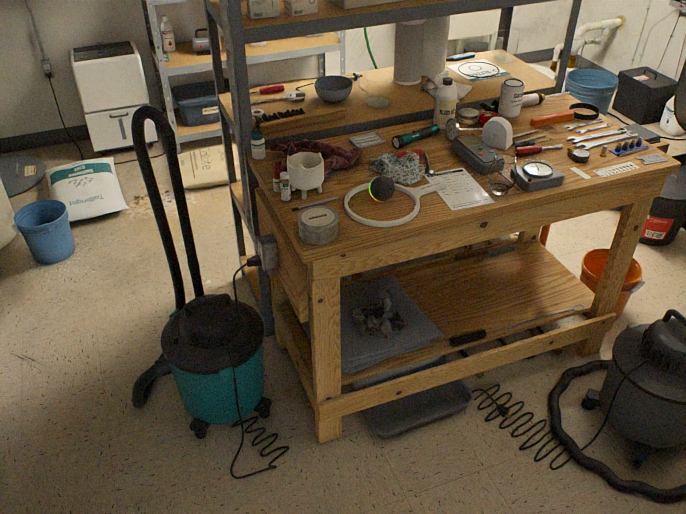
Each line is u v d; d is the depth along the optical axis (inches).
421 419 90.65
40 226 116.78
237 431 91.80
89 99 145.80
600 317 96.35
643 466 86.44
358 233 69.23
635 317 109.43
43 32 146.32
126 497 83.75
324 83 95.60
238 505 82.65
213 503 82.92
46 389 98.44
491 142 83.69
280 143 82.25
